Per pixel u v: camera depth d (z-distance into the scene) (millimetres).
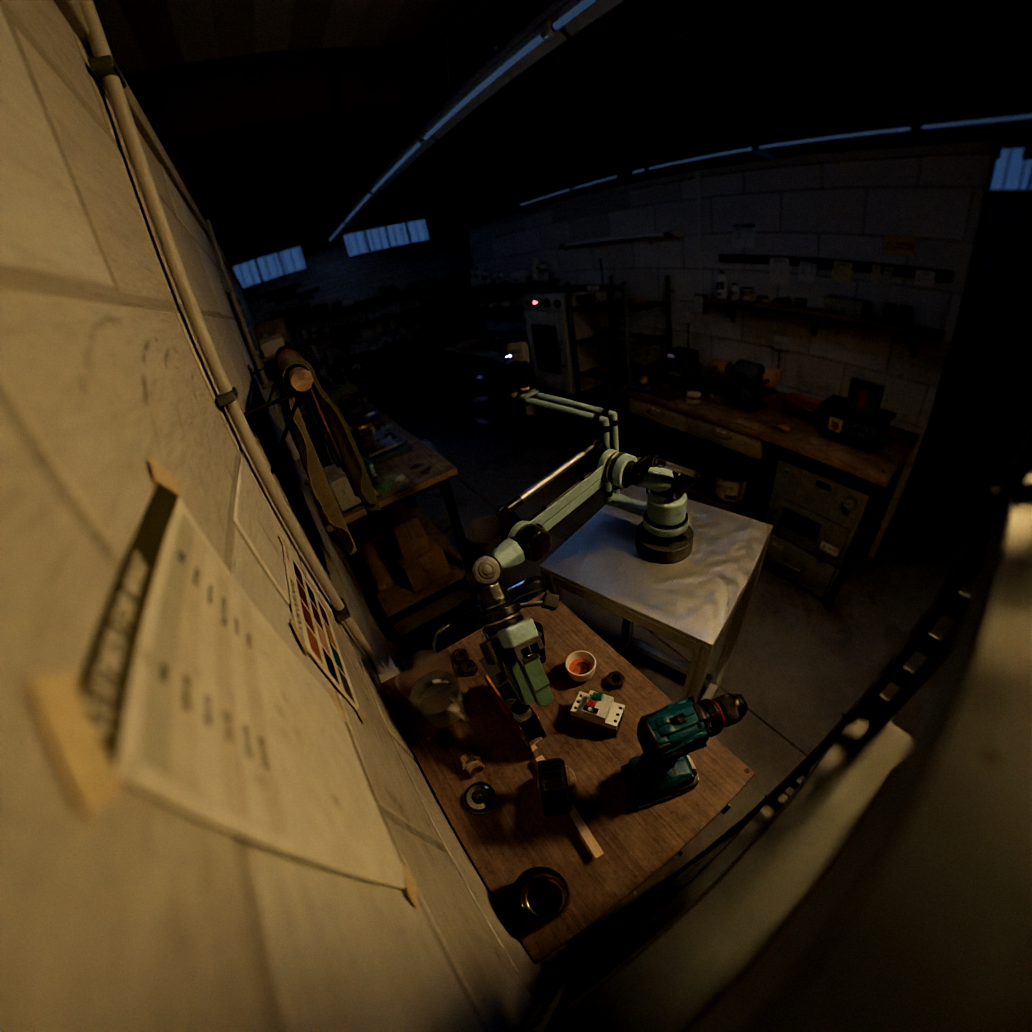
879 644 1585
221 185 2297
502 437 4250
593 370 3122
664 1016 167
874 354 1585
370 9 989
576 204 2735
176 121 1070
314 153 2357
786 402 1987
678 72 1812
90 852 60
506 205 5834
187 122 1095
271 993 78
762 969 61
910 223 1157
